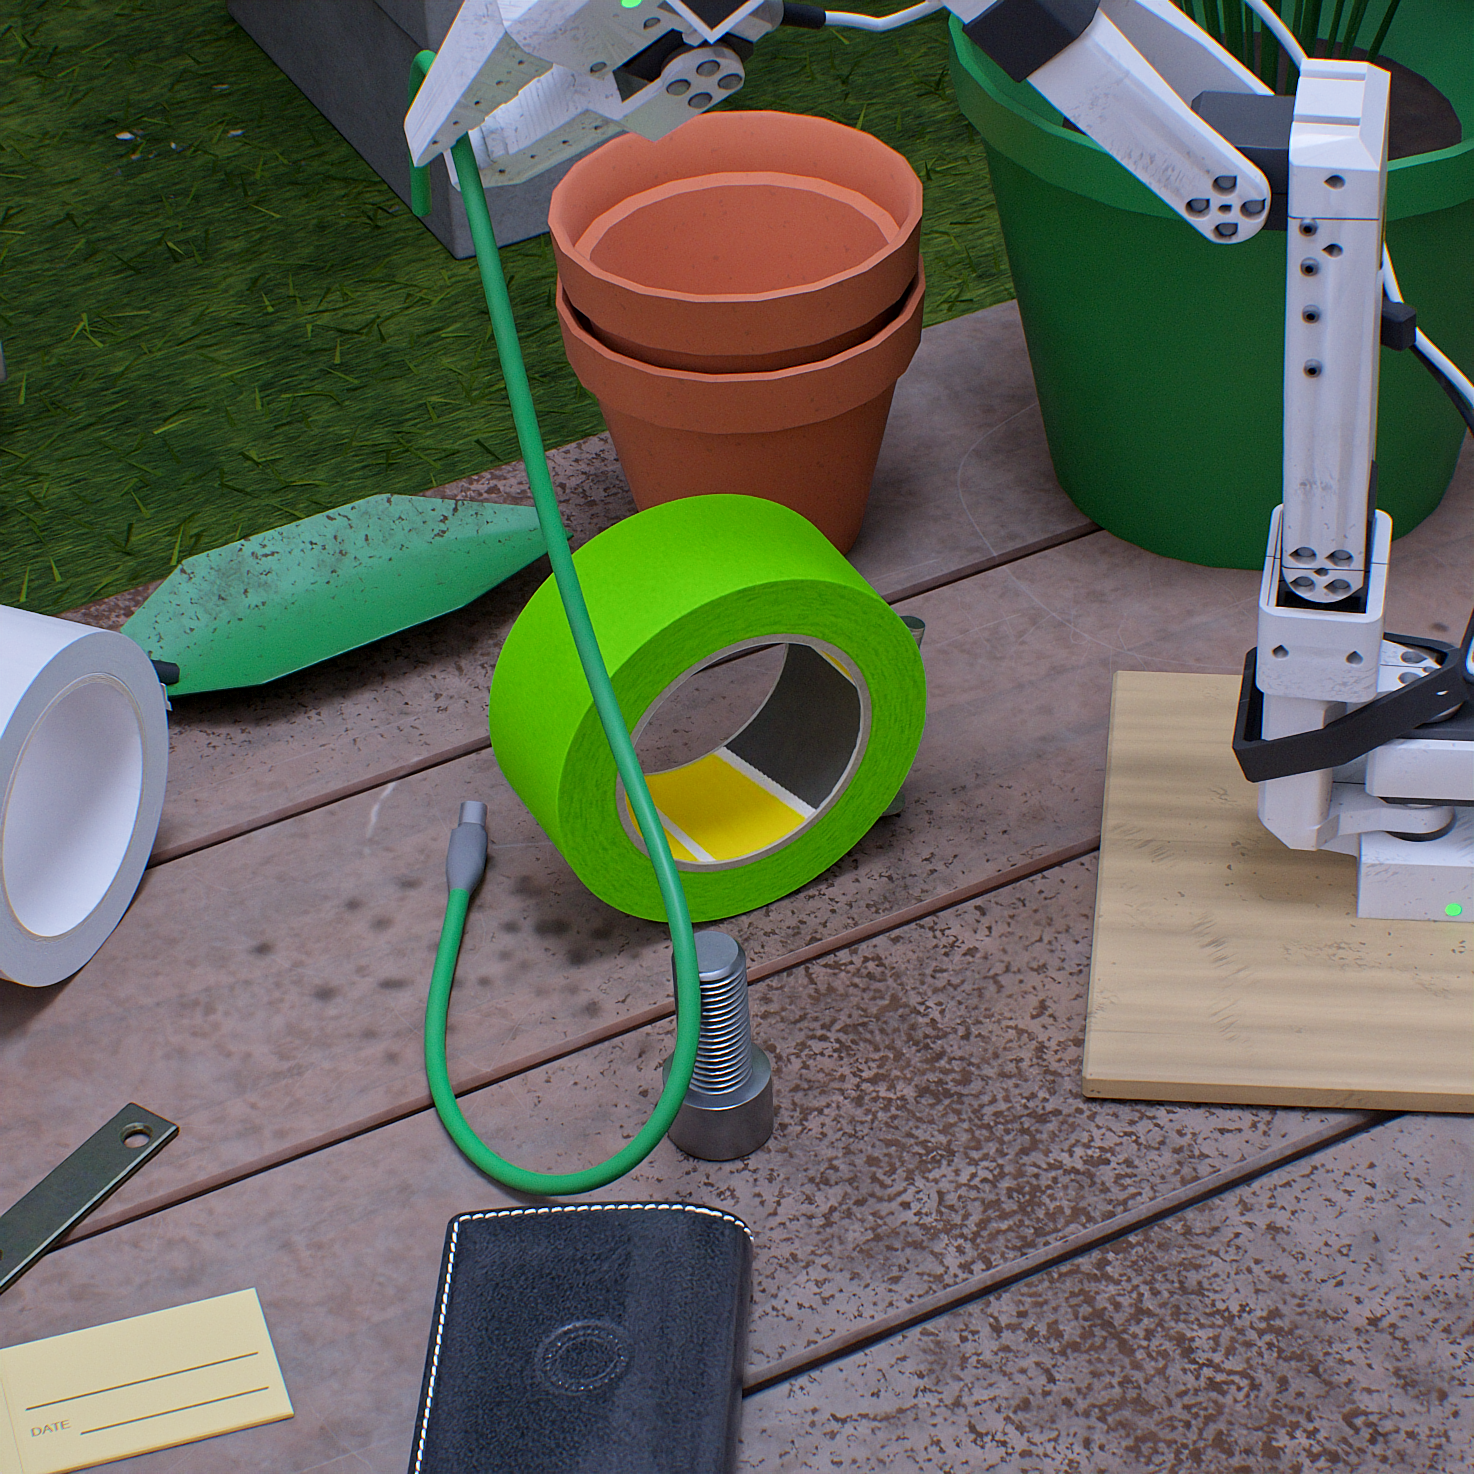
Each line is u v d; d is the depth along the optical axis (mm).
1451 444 1247
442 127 991
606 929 1123
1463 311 1188
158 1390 986
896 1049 1077
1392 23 1255
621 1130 1058
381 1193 1043
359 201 3145
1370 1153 1036
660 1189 1040
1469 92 1222
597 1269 984
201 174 3197
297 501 2807
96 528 2794
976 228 3063
